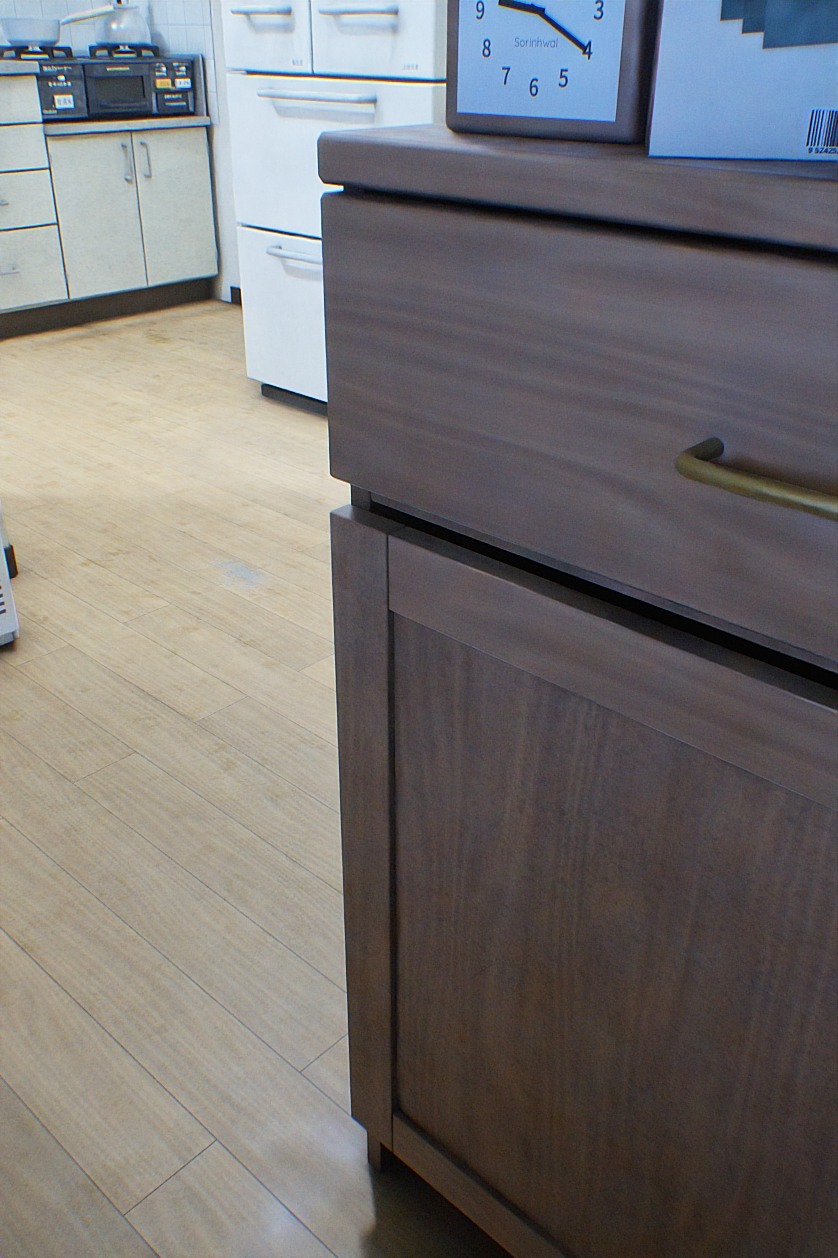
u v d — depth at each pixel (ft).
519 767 2.232
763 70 1.545
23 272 12.191
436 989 2.740
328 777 5.240
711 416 1.629
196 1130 3.560
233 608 6.754
